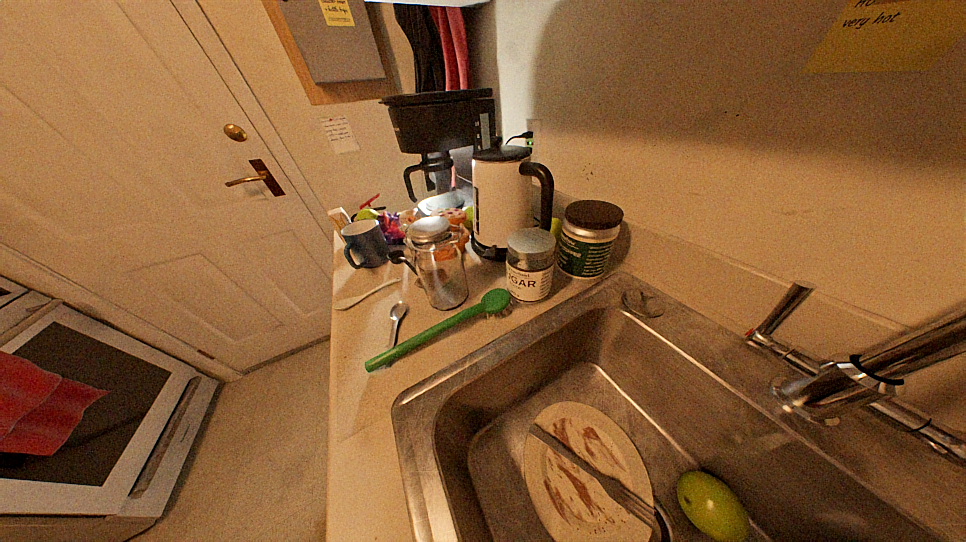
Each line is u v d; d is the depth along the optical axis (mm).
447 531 198
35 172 656
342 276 508
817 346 278
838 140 226
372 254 500
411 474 229
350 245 458
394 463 240
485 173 414
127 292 883
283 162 896
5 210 663
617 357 418
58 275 774
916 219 207
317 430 1055
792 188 261
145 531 835
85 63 609
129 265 847
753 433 266
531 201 473
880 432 229
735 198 306
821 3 208
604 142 436
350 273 515
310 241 1107
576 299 398
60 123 634
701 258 350
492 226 470
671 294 397
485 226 479
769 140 263
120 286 864
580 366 477
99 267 812
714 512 267
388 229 664
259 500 879
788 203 268
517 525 309
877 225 224
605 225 351
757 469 274
